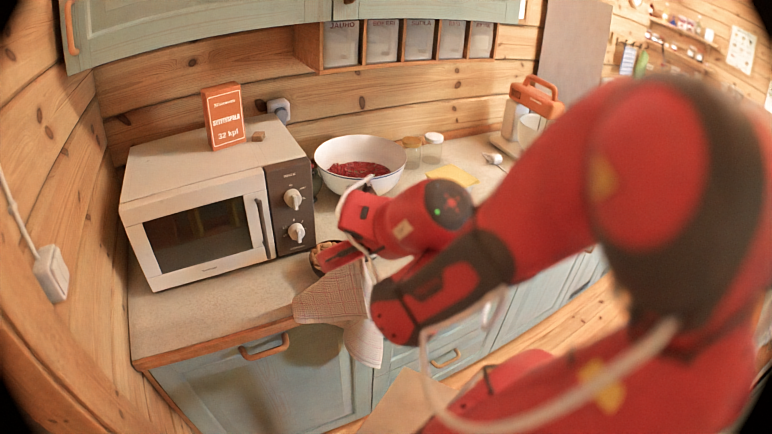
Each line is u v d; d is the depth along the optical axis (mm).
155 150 859
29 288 288
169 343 692
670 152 106
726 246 92
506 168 1396
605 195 138
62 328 350
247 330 753
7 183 291
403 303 407
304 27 929
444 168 1233
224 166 798
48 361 279
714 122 92
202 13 616
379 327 459
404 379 751
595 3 1534
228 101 816
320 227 1057
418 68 1318
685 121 102
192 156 834
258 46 1002
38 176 398
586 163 161
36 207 385
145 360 643
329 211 1120
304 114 1203
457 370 1513
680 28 2683
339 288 760
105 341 533
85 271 540
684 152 101
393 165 1244
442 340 1257
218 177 764
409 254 546
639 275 126
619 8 1694
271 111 1094
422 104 1423
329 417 1200
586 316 1918
